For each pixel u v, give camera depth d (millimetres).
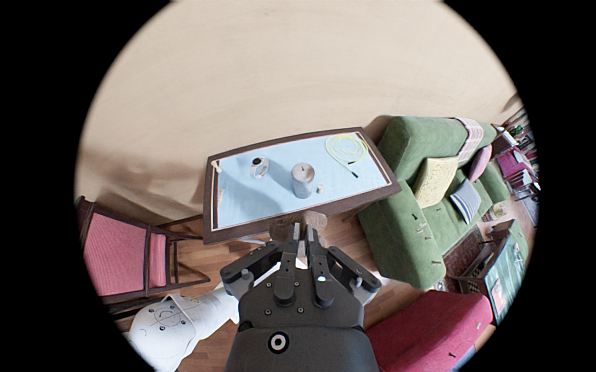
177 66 231
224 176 523
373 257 1008
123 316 387
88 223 214
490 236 1106
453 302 551
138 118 281
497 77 393
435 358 296
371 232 983
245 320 54
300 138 627
